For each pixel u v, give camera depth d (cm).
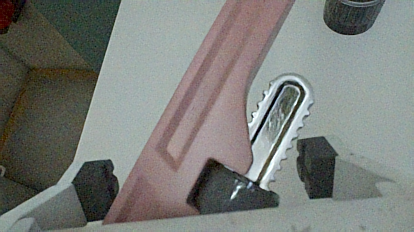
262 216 6.8
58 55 155.8
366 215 6.5
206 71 11.6
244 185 9.9
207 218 7.0
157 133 11.2
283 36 46.1
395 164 36.5
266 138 11.0
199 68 11.3
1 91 155.6
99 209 11.0
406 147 37.1
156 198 11.0
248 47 11.2
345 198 10.4
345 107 40.3
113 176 12.3
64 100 160.5
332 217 6.5
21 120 159.6
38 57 160.3
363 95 40.5
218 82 11.4
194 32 49.0
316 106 40.9
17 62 164.4
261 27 11.2
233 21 11.7
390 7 45.3
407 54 41.9
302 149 11.3
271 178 10.6
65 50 150.4
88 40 80.7
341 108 40.3
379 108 39.5
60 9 70.2
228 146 10.7
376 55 42.6
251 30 11.4
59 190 10.1
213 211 10.0
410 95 39.6
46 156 148.9
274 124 10.9
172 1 52.4
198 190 10.9
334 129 39.3
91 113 45.8
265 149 10.9
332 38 44.7
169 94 45.1
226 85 11.0
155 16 51.6
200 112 11.4
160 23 50.8
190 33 49.0
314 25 46.1
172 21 50.6
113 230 7.0
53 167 146.0
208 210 10.0
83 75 165.2
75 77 165.5
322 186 10.7
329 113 40.3
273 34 11.7
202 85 11.5
